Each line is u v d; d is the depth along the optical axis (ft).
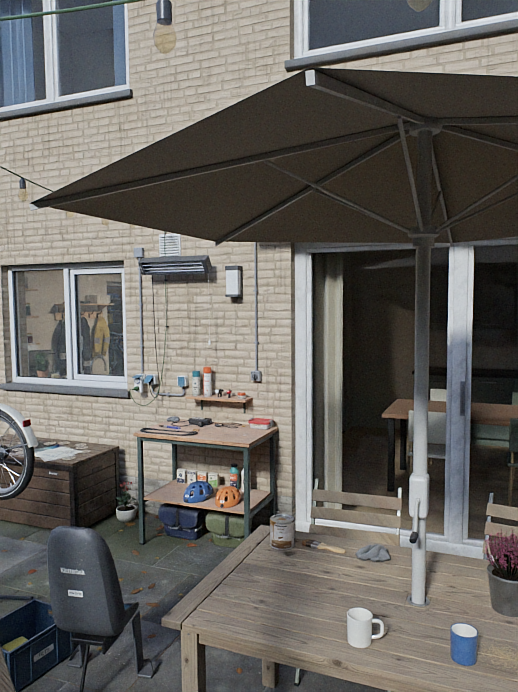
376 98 3.804
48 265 17.432
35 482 15.125
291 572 7.550
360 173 7.589
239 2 14.154
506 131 6.140
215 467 15.421
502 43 12.000
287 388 14.453
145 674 9.204
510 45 11.937
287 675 9.229
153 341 15.876
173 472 15.647
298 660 6.080
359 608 6.091
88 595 8.270
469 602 6.765
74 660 9.580
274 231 9.463
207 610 6.635
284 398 14.496
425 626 6.273
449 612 6.547
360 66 13.145
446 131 6.423
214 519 14.037
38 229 17.128
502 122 5.646
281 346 14.419
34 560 13.444
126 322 16.165
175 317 15.536
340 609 6.634
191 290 15.283
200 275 15.152
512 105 4.341
